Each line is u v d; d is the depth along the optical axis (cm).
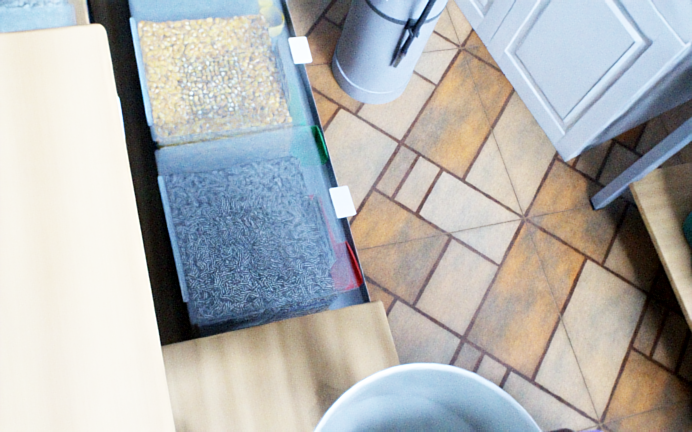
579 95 175.9
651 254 184.7
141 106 116.1
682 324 178.5
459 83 194.2
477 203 180.9
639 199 169.9
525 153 189.4
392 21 156.6
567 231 182.7
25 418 18.6
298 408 67.1
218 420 65.4
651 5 147.6
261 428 65.8
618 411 166.6
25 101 22.0
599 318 174.9
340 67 182.5
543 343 169.7
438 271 171.8
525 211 182.6
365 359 70.1
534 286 175.0
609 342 172.9
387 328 71.7
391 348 71.0
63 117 22.0
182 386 65.9
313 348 69.5
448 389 37.4
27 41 22.8
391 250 171.6
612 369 170.4
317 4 195.6
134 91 116.9
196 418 65.1
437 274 171.4
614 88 165.2
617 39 158.8
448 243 175.1
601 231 184.5
